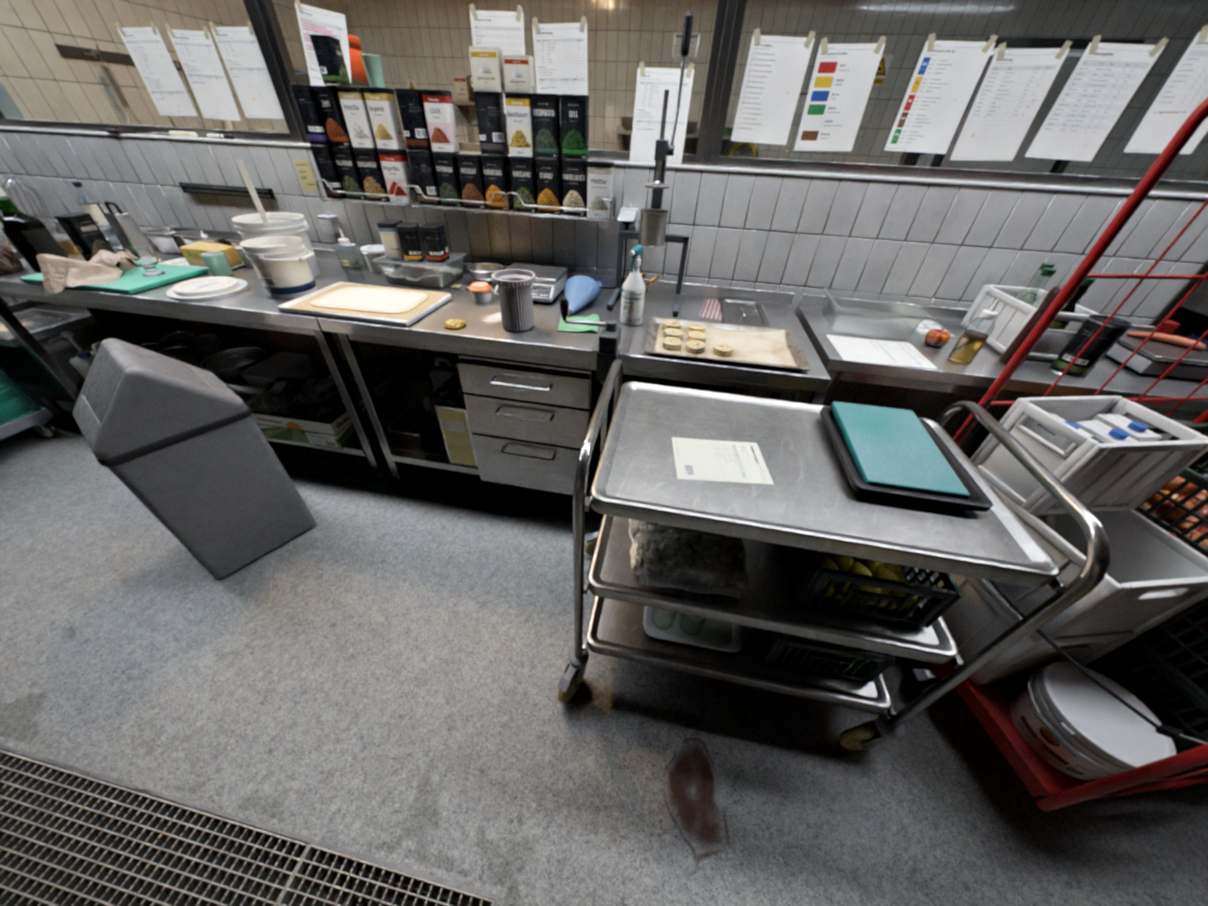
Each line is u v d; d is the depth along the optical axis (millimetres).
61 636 1374
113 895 1006
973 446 2053
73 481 1943
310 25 1618
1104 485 954
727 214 1648
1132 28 3104
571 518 1874
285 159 1846
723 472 897
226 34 1689
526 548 1731
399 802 1071
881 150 3798
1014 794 1132
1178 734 775
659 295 1815
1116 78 1307
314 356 2523
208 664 1321
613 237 1782
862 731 1136
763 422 1062
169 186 2031
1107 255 1498
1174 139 720
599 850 1013
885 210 1543
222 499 1447
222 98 1834
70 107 2306
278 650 1364
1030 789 985
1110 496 985
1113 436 932
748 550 1111
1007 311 1425
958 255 1585
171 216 2128
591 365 1408
